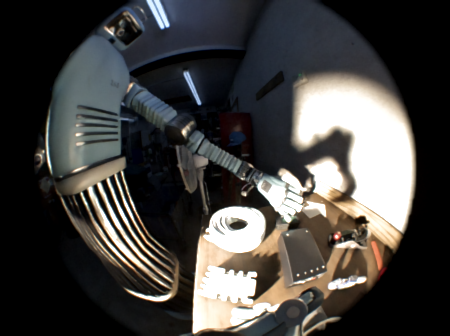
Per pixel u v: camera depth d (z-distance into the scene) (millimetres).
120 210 172
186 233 1281
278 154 893
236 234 248
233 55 1132
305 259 135
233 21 480
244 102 1645
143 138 4533
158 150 4383
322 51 168
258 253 226
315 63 259
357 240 96
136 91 238
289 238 207
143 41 471
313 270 100
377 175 111
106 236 113
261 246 248
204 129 4755
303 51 277
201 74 1837
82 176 75
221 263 207
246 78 1314
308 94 415
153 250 260
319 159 446
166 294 158
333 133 328
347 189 265
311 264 116
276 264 180
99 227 96
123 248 133
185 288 259
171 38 633
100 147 135
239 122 1382
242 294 106
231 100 2743
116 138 193
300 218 320
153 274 172
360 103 135
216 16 389
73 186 54
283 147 802
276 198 298
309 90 396
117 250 126
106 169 143
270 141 1012
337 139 310
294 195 274
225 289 121
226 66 1605
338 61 128
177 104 3586
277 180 321
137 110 287
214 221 299
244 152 1504
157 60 914
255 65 922
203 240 287
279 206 287
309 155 524
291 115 627
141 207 1223
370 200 133
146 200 2088
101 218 105
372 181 135
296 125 600
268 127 1008
